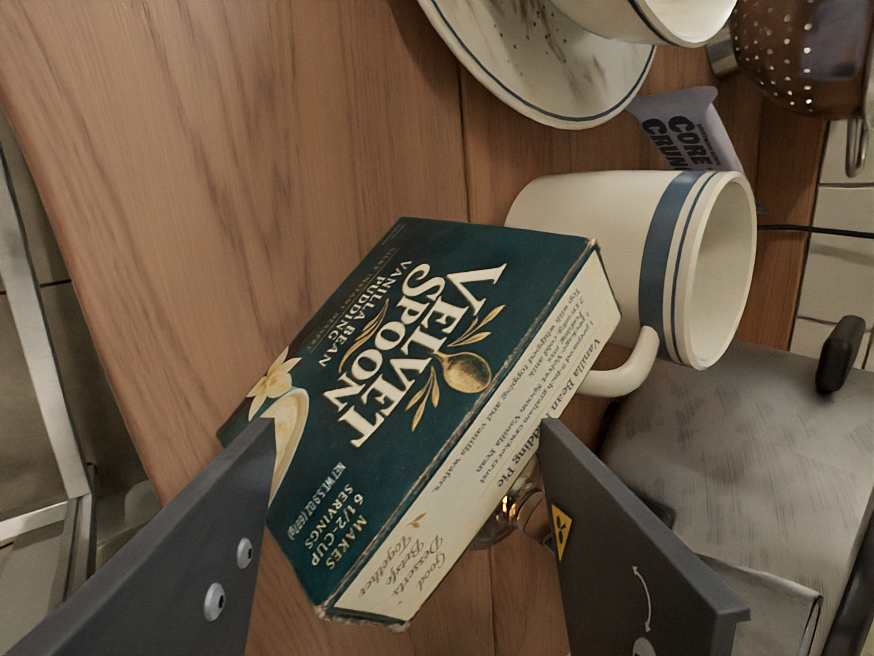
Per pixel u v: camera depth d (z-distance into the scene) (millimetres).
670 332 155
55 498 724
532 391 108
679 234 144
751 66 292
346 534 91
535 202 198
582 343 118
